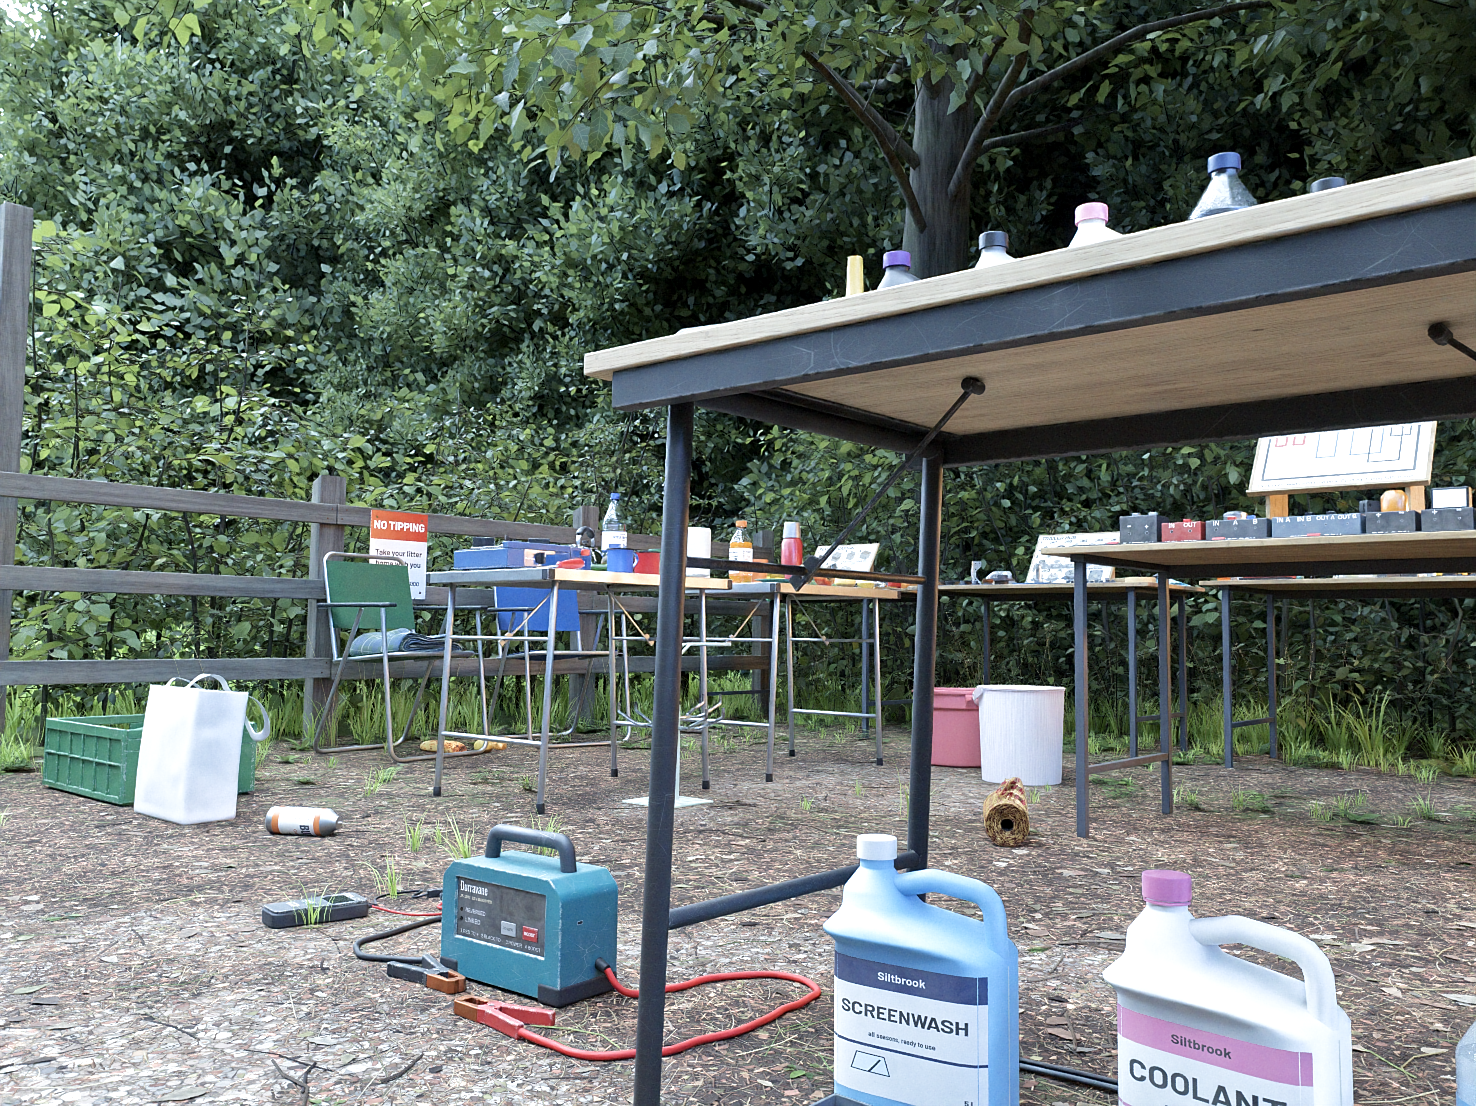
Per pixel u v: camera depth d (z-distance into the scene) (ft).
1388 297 3.072
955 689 16.098
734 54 21.059
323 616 16.969
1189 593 21.005
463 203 50.909
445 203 49.457
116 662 14.703
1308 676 17.800
